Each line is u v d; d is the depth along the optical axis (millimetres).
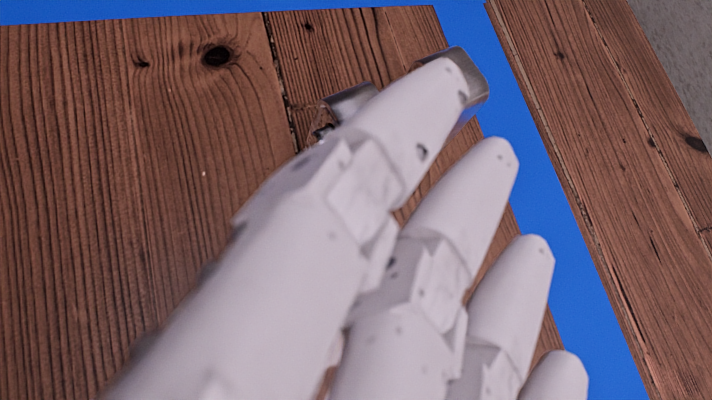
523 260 85
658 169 285
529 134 271
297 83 248
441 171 248
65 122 212
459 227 70
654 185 279
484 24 295
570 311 235
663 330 244
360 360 51
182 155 219
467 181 77
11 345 176
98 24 234
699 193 285
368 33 271
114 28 235
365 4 278
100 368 180
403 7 285
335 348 203
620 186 273
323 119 182
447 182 79
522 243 89
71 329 182
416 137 64
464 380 66
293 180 51
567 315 234
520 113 275
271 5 262
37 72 217
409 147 62
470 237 71
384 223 57
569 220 255
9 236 189
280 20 260
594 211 262
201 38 245
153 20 242
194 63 238
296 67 251
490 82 279
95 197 203
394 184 61
